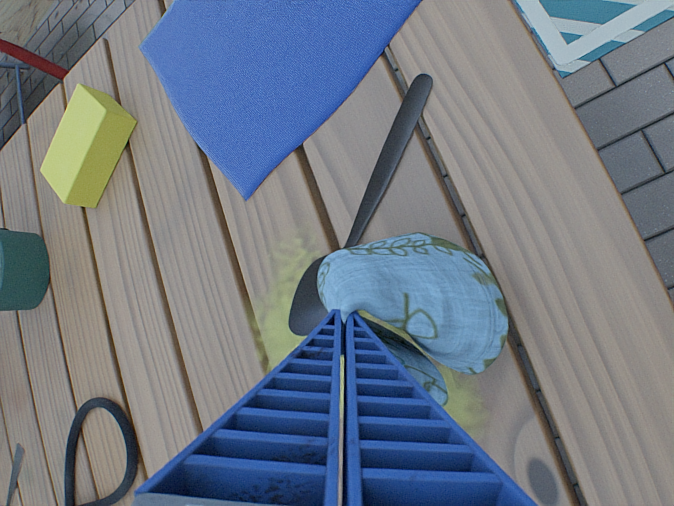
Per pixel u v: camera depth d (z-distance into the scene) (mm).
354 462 96
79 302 443
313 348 151
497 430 249
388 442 104
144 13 422
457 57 272
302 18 329
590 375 228
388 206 288
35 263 459
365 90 301
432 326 199
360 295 188
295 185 323
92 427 424
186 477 93
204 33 377
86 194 419
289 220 324
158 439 377
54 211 475
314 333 163
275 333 323
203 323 358
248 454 102
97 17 1747
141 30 422
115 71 437
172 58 394
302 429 112
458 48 272
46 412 466
